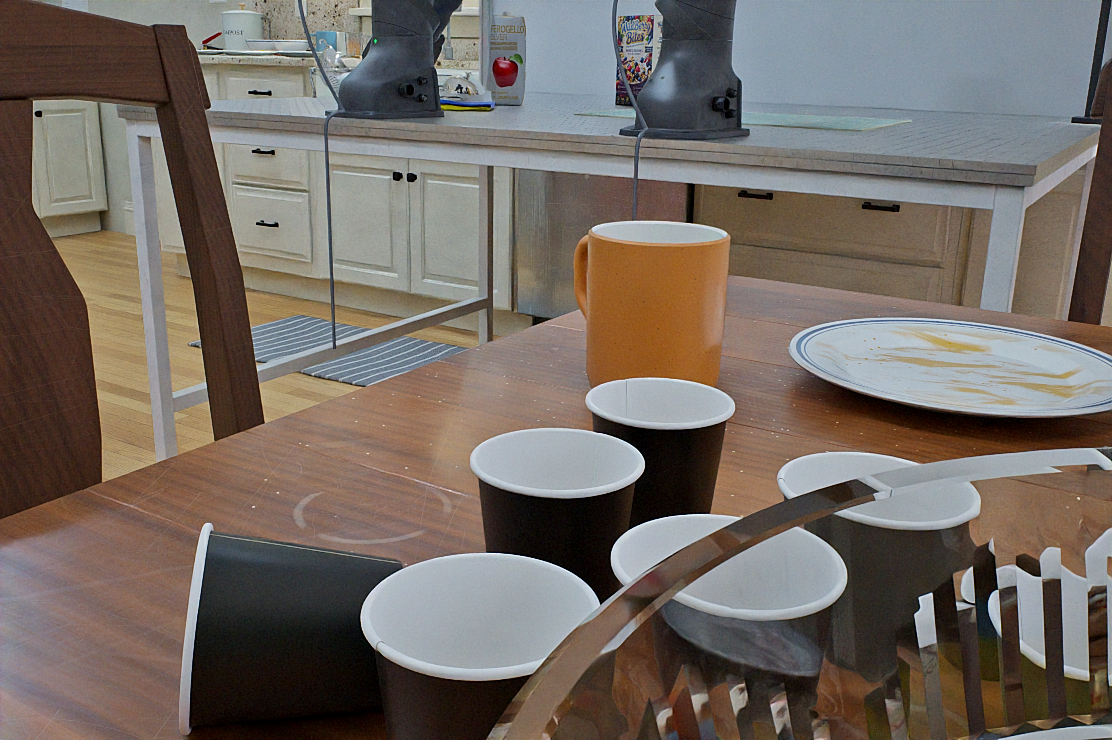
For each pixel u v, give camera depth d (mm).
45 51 817
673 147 1530
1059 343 711
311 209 3962
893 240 2817
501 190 3456
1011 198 1324
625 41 2414
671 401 470
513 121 1850
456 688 250
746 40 2755
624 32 2413
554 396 636
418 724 258
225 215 941
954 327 751
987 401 619
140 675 347
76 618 380
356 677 308
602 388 458
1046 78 2417
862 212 2844
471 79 2485
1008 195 1325
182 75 914
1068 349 700
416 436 566
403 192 3678
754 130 1761
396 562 331
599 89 3005
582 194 3279
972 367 687
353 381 3146
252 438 558
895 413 619
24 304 811
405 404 616
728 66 1627
